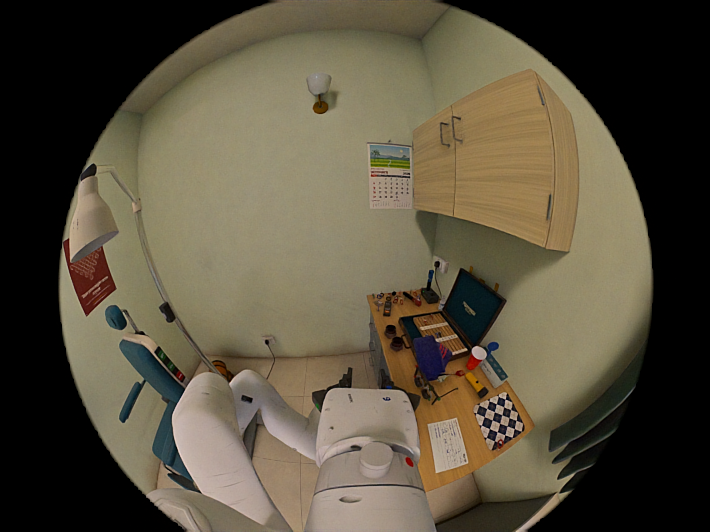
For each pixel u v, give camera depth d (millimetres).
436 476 283
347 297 1348
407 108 688
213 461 67
